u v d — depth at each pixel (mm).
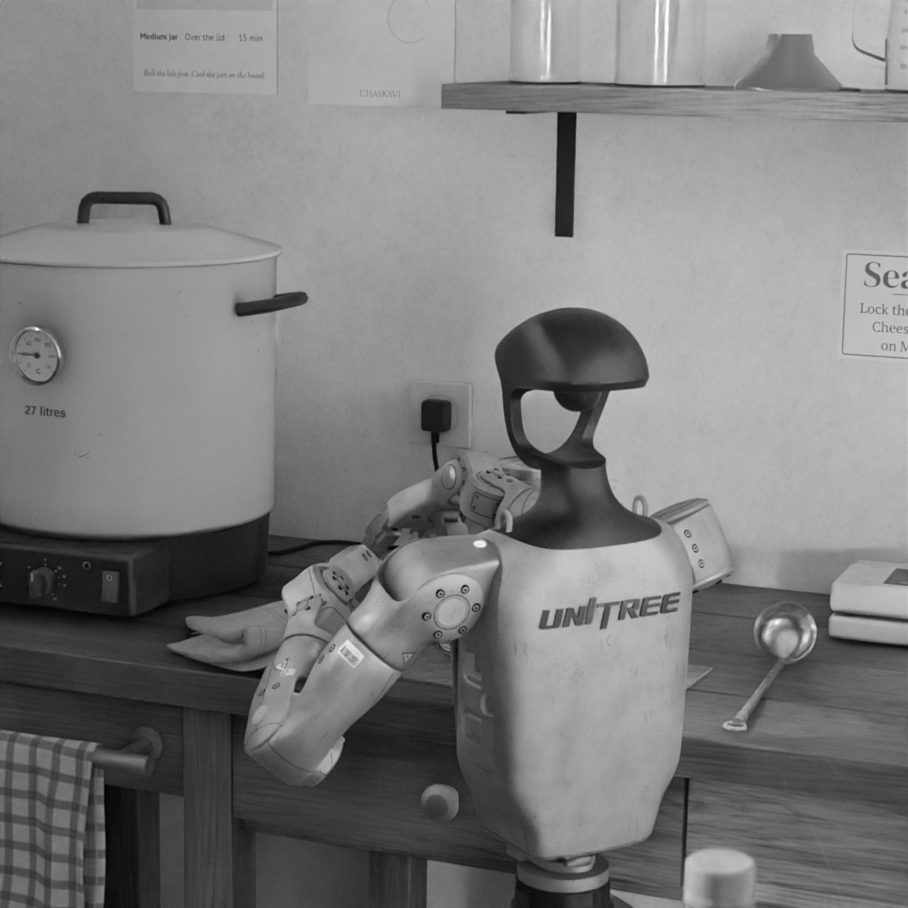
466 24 2797
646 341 2776
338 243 2911
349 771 2356
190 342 2543
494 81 2732
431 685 2332
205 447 2576
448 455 2902
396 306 2895
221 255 2558
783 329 2709
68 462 2546
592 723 2004
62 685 2440
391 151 2862
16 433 2570
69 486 2551
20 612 2596
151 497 2556
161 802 3156
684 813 2227
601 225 2773
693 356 2757
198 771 2428
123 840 3082
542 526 1984
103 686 2420
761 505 2755
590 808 2026
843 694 2320
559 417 2836
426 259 2869
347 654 1953
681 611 2034
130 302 2510
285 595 2131
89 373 2523
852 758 2119
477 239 2838
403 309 2892
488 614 1974
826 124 2649
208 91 2941
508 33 2778
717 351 2744
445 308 2870
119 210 3025
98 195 2660
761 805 2189
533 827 2005
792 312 2701
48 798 2413
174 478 2562
